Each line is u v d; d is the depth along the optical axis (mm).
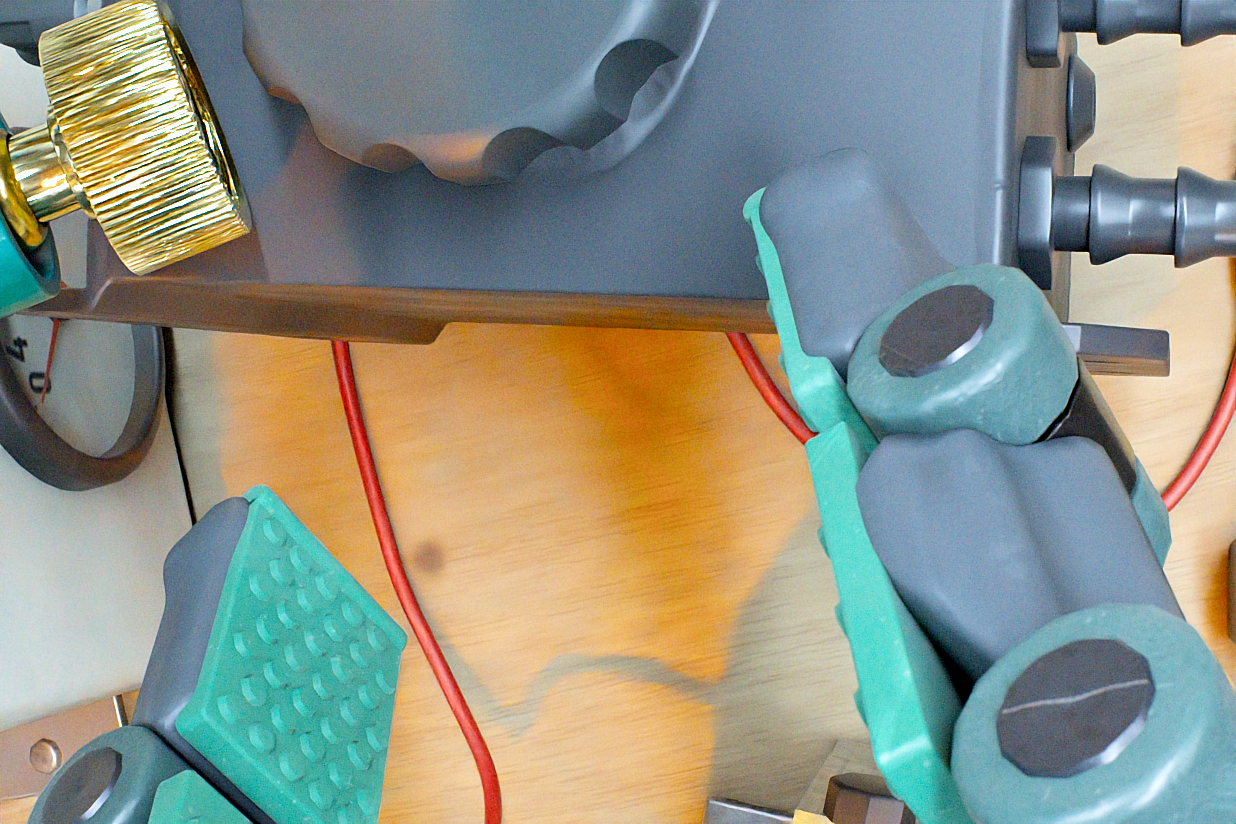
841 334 136
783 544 335
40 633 291
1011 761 94
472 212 222
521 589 347
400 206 225
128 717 368
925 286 133
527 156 205
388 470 354
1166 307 318
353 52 199
